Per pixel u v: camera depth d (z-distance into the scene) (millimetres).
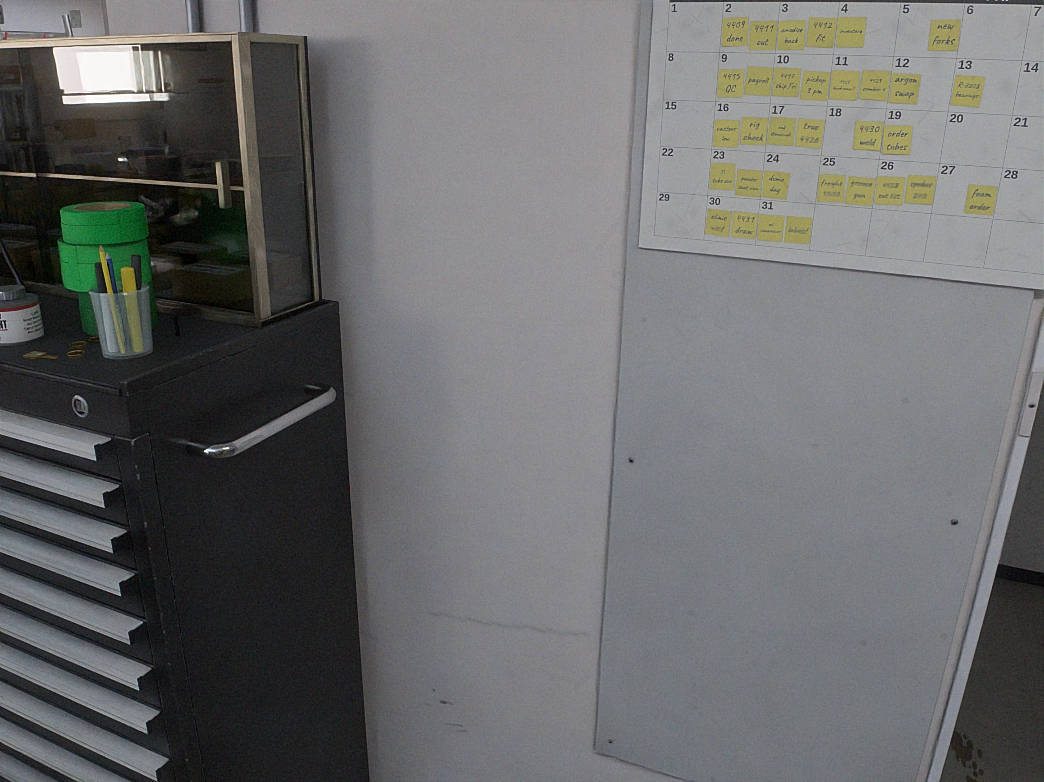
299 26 1386
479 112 1305
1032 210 1027
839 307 1165
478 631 1641
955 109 1028
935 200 1069
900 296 1127
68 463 1168
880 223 1105
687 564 1391
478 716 1714
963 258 1077
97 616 1220
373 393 1563
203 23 1462
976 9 985
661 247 1238
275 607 1433
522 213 1329
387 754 1868
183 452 1179
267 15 1405
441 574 1633
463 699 1716
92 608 1238
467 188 1354
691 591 1403
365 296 1502
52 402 1137
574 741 1629
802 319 1191
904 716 1315
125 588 1168
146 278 1295
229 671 1344
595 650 1539
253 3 1408
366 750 1810
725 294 1225
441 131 1341
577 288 1331
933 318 1119
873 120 1070
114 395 1078
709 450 1312
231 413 1259
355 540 1699
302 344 1391
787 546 1308
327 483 1520
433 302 1447
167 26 1496
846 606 1298
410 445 1565
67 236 1218
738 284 1213
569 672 1580
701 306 1245
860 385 1186
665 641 1456
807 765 1417
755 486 1299
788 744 1419
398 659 1757
